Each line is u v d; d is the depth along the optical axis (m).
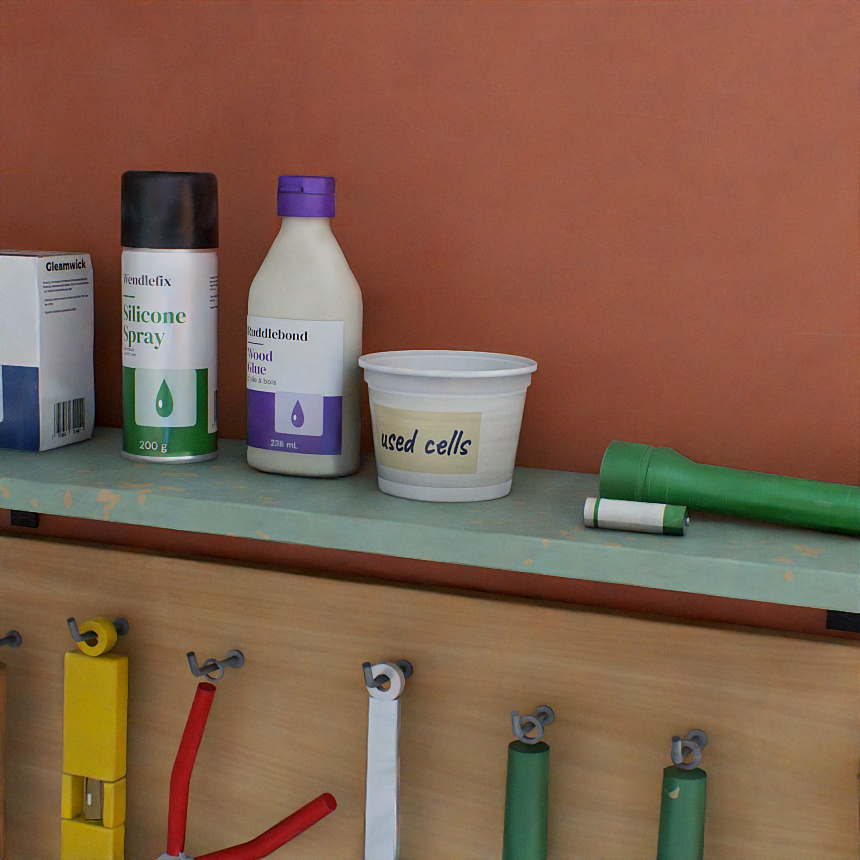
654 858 0.892
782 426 0.848
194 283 0.876
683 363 0.864
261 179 0.947
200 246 0.875
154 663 1.004
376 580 0.945
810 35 0.814
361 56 0.911
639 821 0.892
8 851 1.071
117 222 0.989
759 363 0.848
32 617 1.035
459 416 0.787
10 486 0.837
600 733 0.894
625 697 0.885
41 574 1.028
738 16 0.827
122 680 0.978
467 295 0.907
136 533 1.017
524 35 0.872
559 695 0.900
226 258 0.963
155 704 1.008
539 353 0.895
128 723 1.018
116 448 0.932
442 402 0.784
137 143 0.976
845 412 0.834
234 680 0.983
